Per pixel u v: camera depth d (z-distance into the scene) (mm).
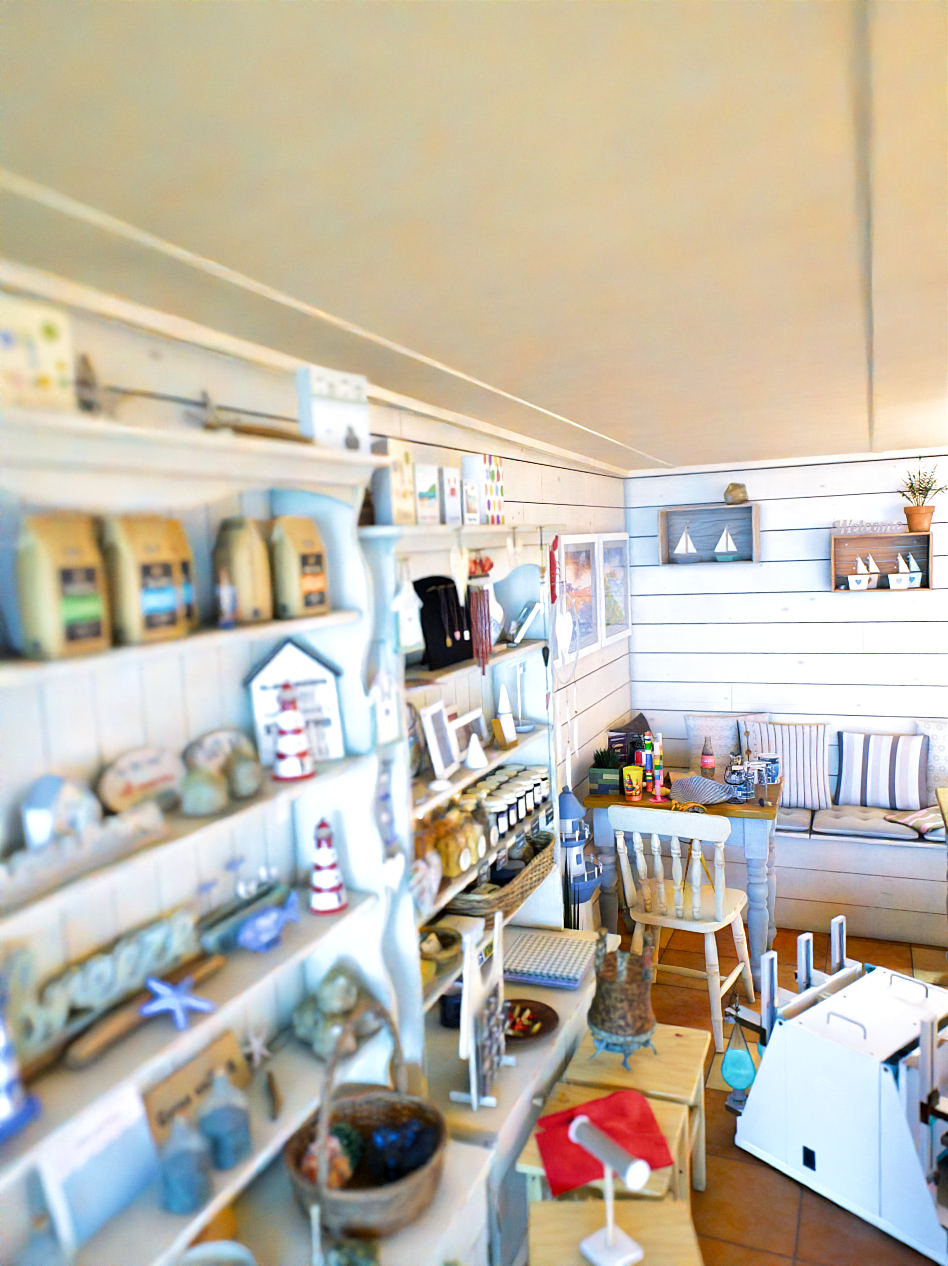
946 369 2389
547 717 3024
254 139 992
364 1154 1950
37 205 1127
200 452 1394
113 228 1210
